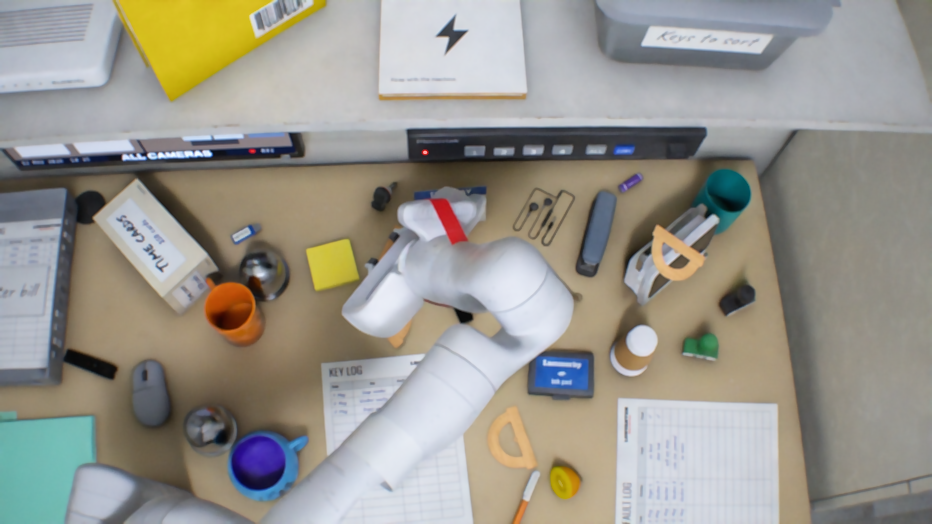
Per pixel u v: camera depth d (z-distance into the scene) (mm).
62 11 787
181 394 1236
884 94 833
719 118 807
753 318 1325
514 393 1263
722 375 1286
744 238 1380
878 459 1066
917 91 839
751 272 1357
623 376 1280
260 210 1361
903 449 999
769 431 1251
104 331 1268
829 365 1234
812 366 1296
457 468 1214
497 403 1256
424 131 854
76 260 1311
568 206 1388
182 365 1254
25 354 1237
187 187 1371
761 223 1393
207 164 1384
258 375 1255
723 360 1296
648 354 1197
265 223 1352
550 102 804
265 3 768
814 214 1283
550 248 1357
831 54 849
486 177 1401
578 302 1323
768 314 1329
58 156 1167
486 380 675
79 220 1336
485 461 1221
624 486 1213
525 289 694
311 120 785
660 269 1213
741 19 712
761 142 1393
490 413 1249
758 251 1372
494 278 694
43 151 1148
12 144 775
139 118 779
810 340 1305
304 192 1377
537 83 812
